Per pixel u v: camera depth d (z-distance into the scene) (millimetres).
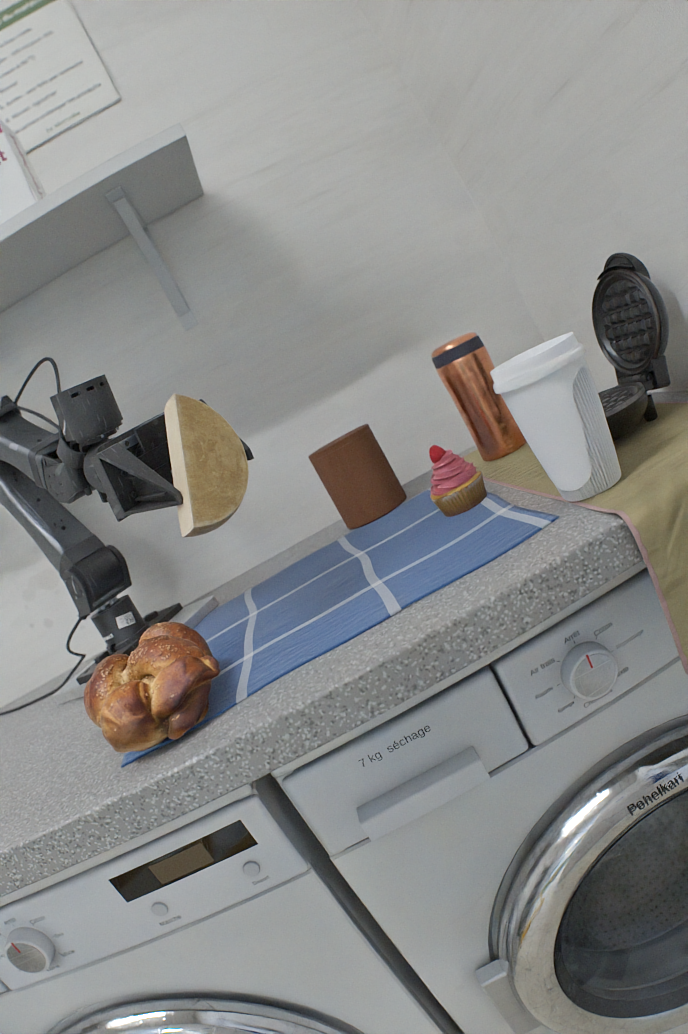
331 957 595
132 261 992
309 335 1044
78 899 550
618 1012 622
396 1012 618
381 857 585
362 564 755
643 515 487
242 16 944
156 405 1032
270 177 997
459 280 1058
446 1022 680
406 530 797
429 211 1034
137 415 1031
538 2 586
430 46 848
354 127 998
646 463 573
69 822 474
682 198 584
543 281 975
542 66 655
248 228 1006
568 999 599
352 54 976
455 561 601
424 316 1060
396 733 562
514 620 490
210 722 533
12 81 909
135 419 1031
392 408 1077
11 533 1032
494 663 571
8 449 799
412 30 862
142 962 573
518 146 812
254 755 482
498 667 565
